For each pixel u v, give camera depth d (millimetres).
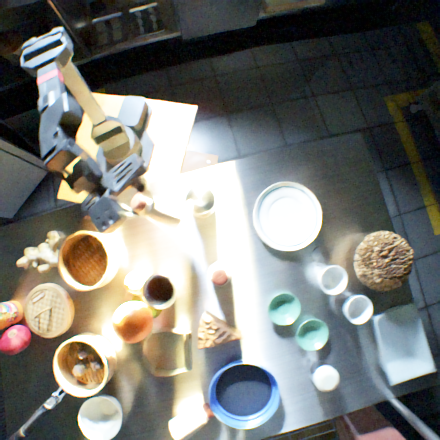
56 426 605
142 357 588
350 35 1665
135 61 1659
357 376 610
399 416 1291
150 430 600
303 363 620
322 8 1492
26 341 599
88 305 653
